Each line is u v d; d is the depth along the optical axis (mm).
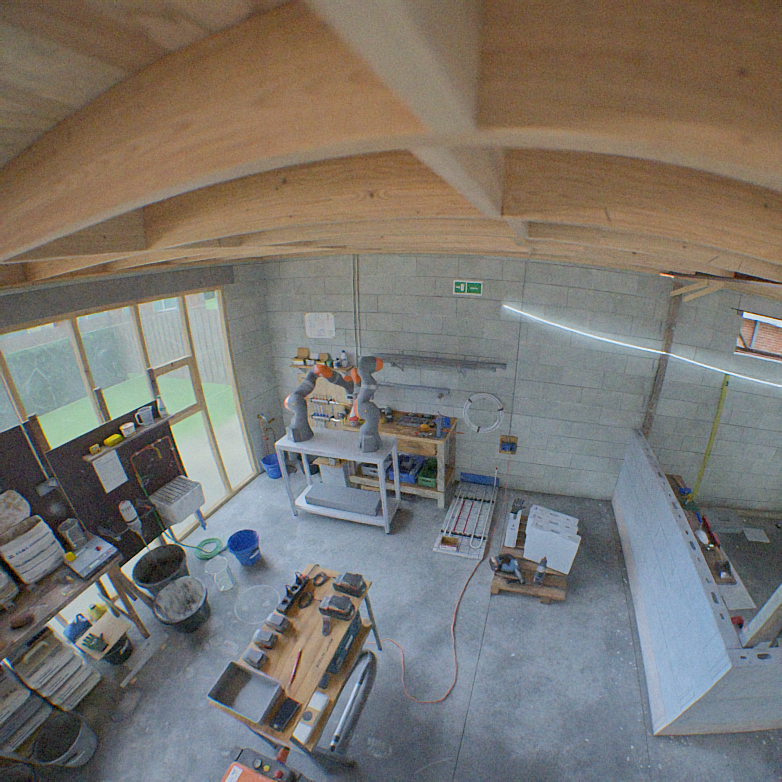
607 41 214
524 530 3367
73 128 309
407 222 1432
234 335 3325
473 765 1502
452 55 174
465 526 3487
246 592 2448
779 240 697
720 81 207
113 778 981
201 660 1811
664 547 2291
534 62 235
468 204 832
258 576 2627
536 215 815
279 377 4144
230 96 279
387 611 2512
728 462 3506
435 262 3247
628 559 3005
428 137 291
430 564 3022
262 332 3768
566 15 208
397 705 1821
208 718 1470
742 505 3690
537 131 266
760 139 221
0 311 1140
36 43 163
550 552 2840
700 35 192
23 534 1209
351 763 1413
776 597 1155
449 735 1667
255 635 1403
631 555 2949
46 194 369
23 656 1057
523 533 3309
